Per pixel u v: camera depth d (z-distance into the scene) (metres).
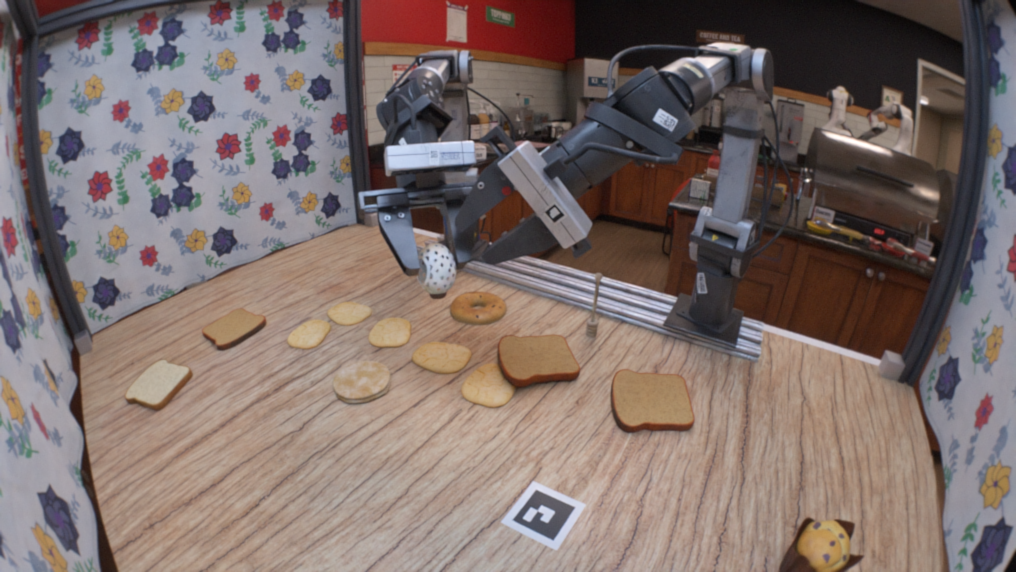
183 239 0.782
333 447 0.431
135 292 0.689
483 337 0.649
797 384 0.503
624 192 3.842
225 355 0.578
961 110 3.706
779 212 1.389
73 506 0.212
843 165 1.157
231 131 0.802
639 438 0.447
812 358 0.556
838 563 0.203
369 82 2.063
